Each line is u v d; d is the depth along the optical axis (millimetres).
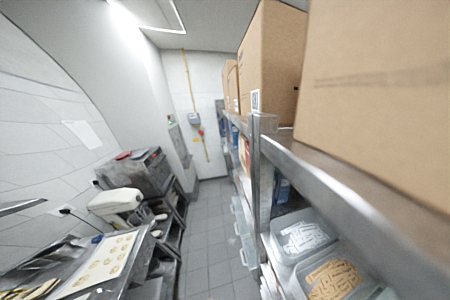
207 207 2355
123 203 944
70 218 770
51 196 710
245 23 1065
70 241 733
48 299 525
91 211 853
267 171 251
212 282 1316
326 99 106
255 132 214
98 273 617
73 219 785
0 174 604
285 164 136
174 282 1149
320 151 131
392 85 59
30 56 793
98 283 569
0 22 760
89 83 985
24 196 636
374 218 55
